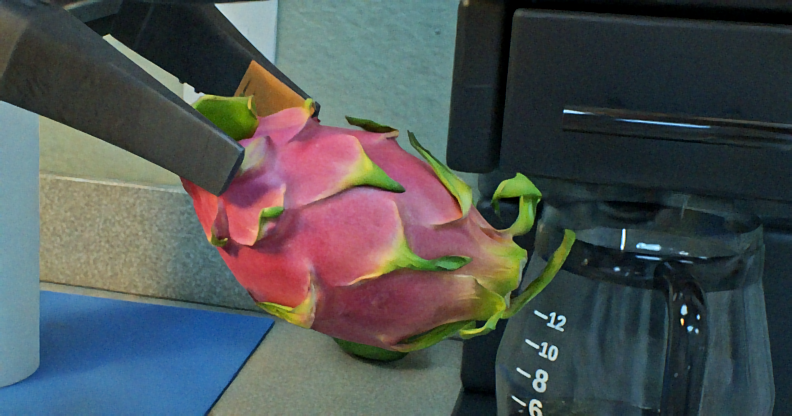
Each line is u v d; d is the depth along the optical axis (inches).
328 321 16.10
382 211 15.50
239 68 17.76
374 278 15.55
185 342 38.22
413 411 34.04
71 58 15.14
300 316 15.78
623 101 21.58
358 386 35.62
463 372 30.87
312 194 15.50
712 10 21.15
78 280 43.25
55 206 42.86
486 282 16.18
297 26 39.67
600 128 20.12
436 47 38.50
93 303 41.42
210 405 33.62
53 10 15.47
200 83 18.10
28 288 34.35
